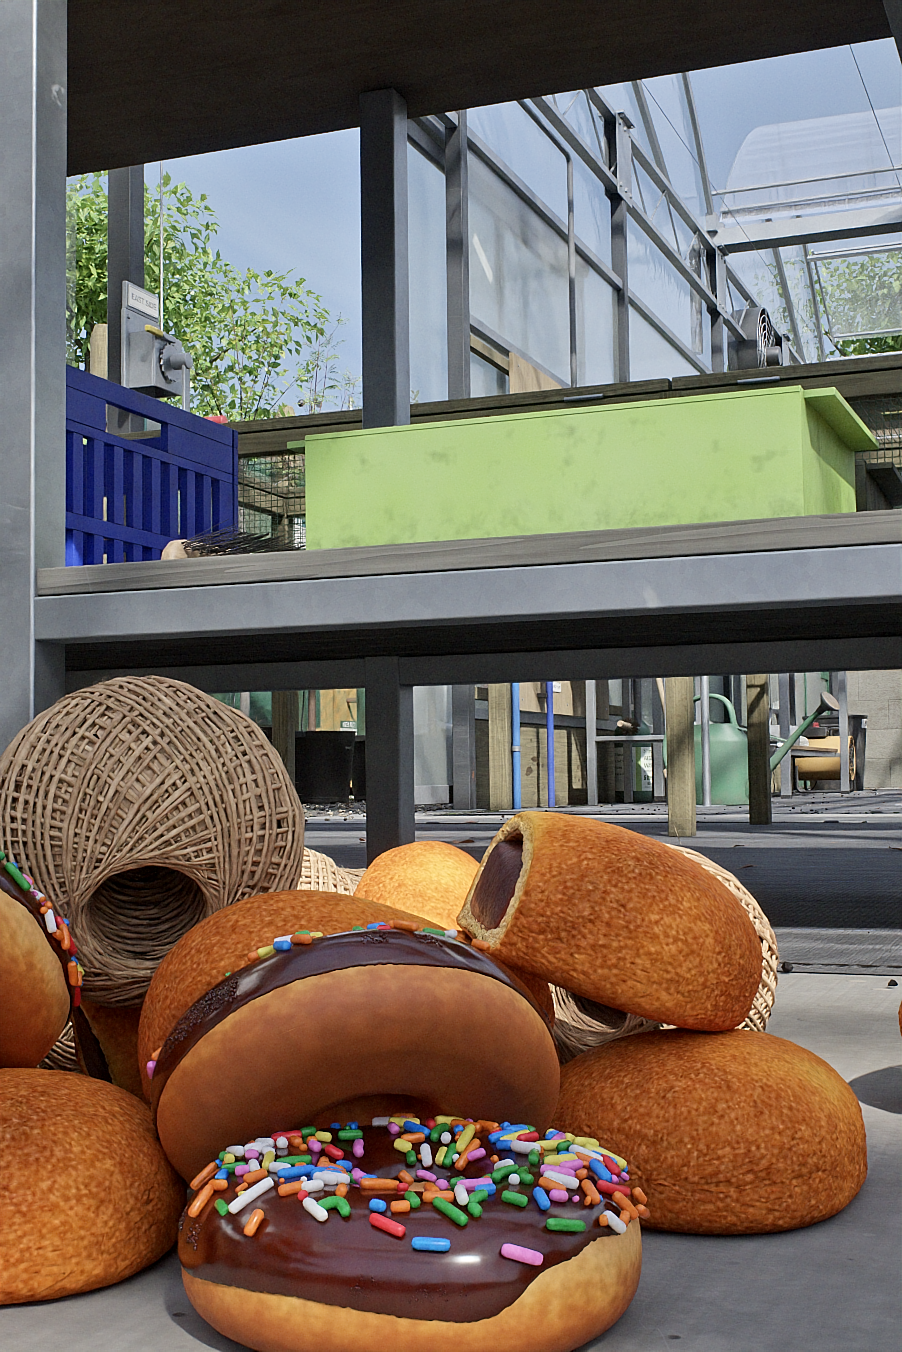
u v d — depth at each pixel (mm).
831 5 1589
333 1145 330
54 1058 533
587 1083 390
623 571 988
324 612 1058
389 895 518
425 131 5478
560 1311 280
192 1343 300
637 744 6758
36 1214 320
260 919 361
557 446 1124
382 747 1724
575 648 1660
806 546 952
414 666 1718
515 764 5328
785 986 798
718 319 9248
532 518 1128
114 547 1561
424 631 1449
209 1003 334
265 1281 282
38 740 398
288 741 3838
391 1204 283
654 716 7369
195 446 1708
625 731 6676
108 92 1768
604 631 1472
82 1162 330
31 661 1135
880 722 12893
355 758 8267
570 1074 399
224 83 1750
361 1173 305
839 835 2748
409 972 329
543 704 6022
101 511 1543
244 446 3140
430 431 1160
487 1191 290
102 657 1697
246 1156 320
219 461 1754
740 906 411
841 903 1288
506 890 402
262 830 397
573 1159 307
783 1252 353
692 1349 293
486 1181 294
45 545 1153
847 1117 388
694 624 1416
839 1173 374
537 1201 288
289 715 3847
